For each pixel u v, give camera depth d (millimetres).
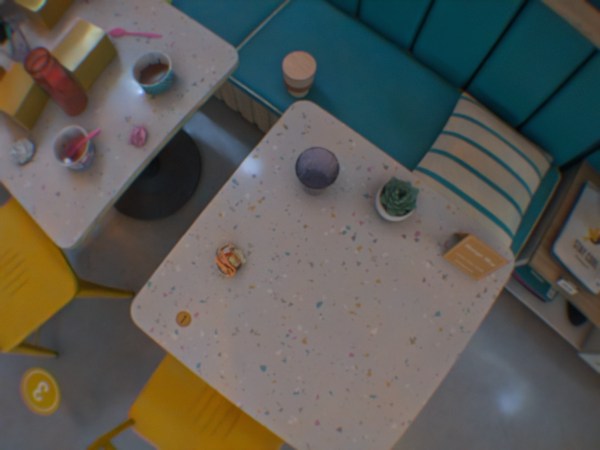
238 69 1376
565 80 1085
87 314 1649
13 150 967
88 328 1638
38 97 979
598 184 1317
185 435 1159
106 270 1687
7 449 1511
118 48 1057
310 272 954
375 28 1415
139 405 1166
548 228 1285
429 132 1349
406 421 892
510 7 993
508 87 1216
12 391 1568
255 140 1804
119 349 1626
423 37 1293
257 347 920
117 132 1010
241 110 1664
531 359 1644
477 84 1297
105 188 982
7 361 1593
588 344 1509
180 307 933
